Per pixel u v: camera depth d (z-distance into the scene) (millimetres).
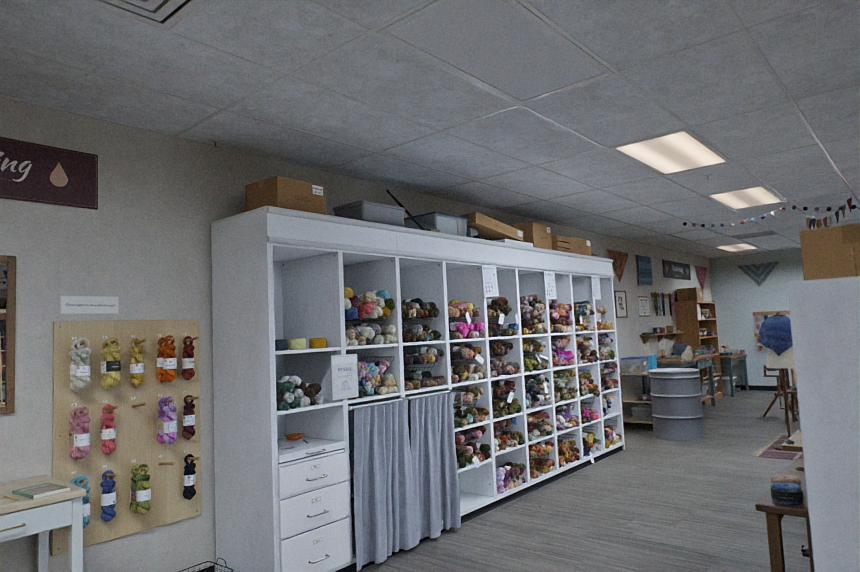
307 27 2519
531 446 5534
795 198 6690
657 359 9414
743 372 12274
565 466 5907
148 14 2352
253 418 3477
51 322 3142
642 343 9459
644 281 9695
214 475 3762
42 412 3074
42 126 3192
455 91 3263
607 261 7061
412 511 4098
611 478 5728
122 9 2316
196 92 3121
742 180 5690
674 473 5807
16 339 3016
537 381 5690
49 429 3092
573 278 6888
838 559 1831
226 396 3679
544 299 5905
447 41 2688
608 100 3498
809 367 1898
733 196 6399
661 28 2668
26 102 3136
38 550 2948
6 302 2984
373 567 3807
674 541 4016
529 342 5715
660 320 10178
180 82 2993
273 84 3057
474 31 2609
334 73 2970
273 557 3303
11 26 2405
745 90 3440
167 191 3692
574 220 7438
